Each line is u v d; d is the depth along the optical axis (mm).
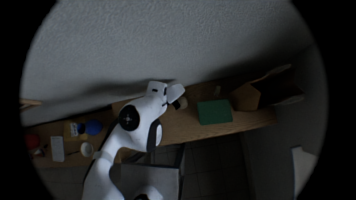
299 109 561
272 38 342
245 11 221
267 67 669
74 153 943
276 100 543
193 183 1571
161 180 832
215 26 257
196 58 399
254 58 492
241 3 200
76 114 959
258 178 1187
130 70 391
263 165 1047
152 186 834
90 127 805
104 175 332
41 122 985
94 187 283
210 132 715
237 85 716
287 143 691
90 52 257
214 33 281
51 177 1864
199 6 197
